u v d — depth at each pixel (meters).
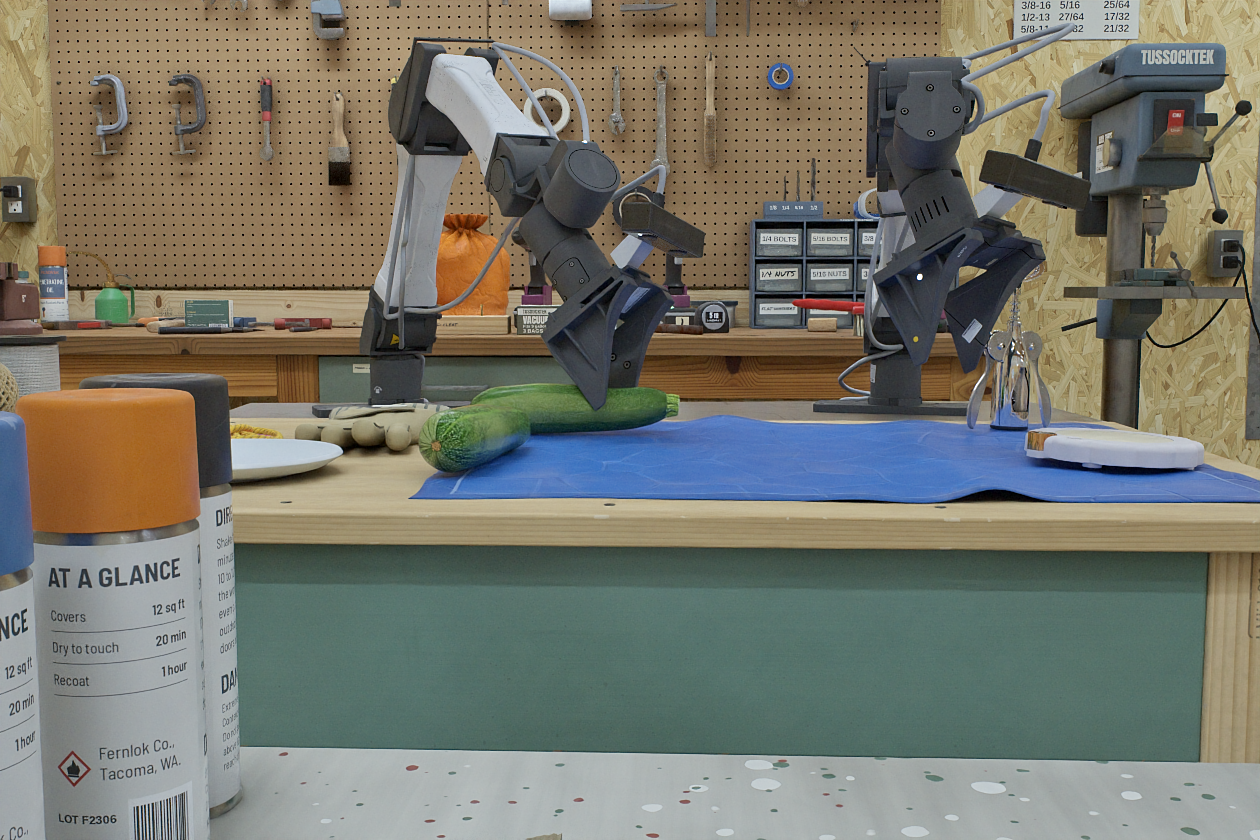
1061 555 0.839
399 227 1.537
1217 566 0.835
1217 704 0.844
